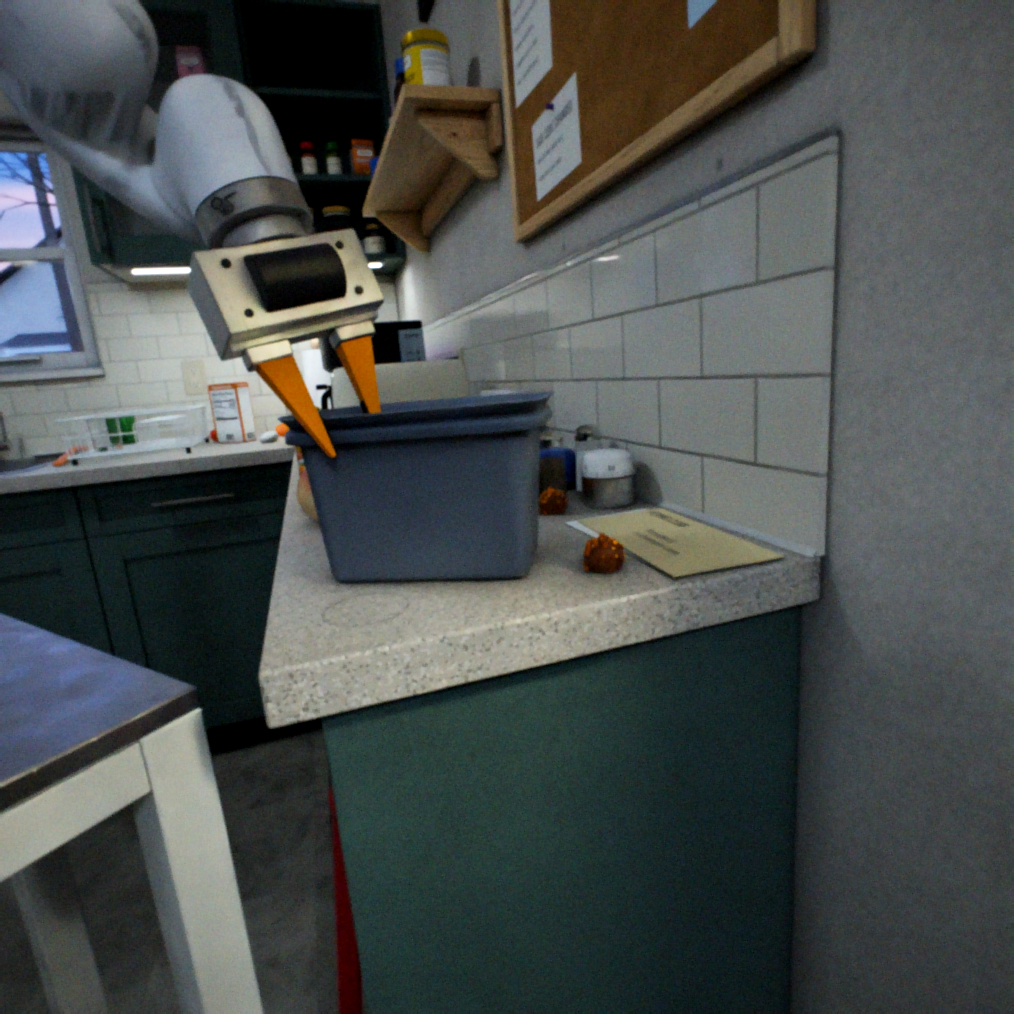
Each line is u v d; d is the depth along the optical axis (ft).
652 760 1.582
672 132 1.811
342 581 1.660
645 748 1.568
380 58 6.018
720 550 1.626
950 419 1.200
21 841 1.046
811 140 1.384
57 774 1.081
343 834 1.348
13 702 1.289
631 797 1.582
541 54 2.615
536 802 1.492
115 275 6.113
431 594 1.507
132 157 1.436
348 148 6.360
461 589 1.525
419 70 3.401
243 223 1.345
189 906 1.304
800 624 1.671
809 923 1.805
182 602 5.546
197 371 6.875
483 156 3.385
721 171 1.719
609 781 1.550
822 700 1.631
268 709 1.180
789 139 1.478
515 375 3.563
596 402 2.610
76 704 1.258
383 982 1.448
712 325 1.810
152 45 1.265
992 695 1.196
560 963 1.608
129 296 6.565
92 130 1.341
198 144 1.297
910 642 1.353
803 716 1.709
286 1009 3.483
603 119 2.215
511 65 2.951
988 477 1.146
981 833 1.256
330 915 4.076
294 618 1.424
